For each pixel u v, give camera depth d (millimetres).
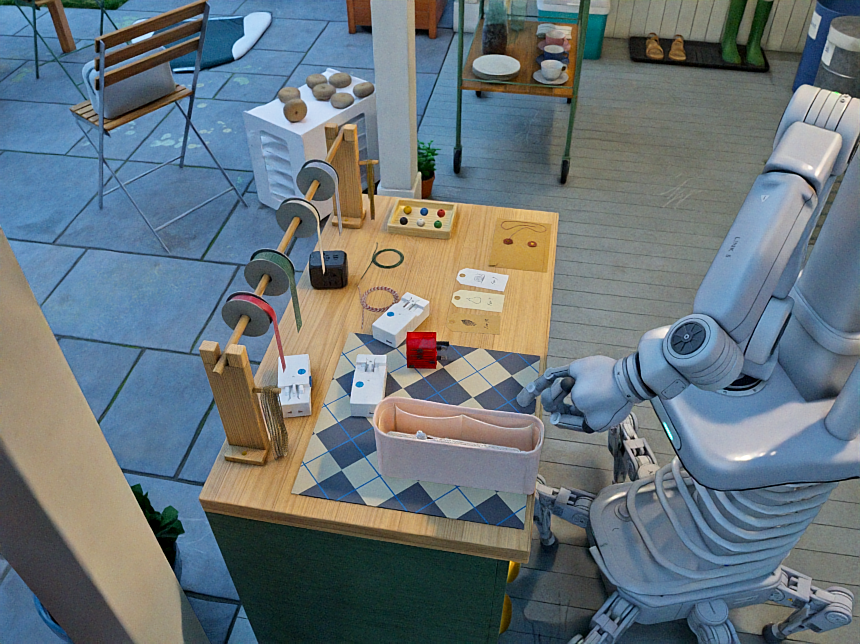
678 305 2527
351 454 1104
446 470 1041
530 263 1432
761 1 3790
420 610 1170
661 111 3548
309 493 1054
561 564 1829
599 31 3863
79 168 3206
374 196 1609
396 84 2467
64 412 779
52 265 2710
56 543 817
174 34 2441
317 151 2690
